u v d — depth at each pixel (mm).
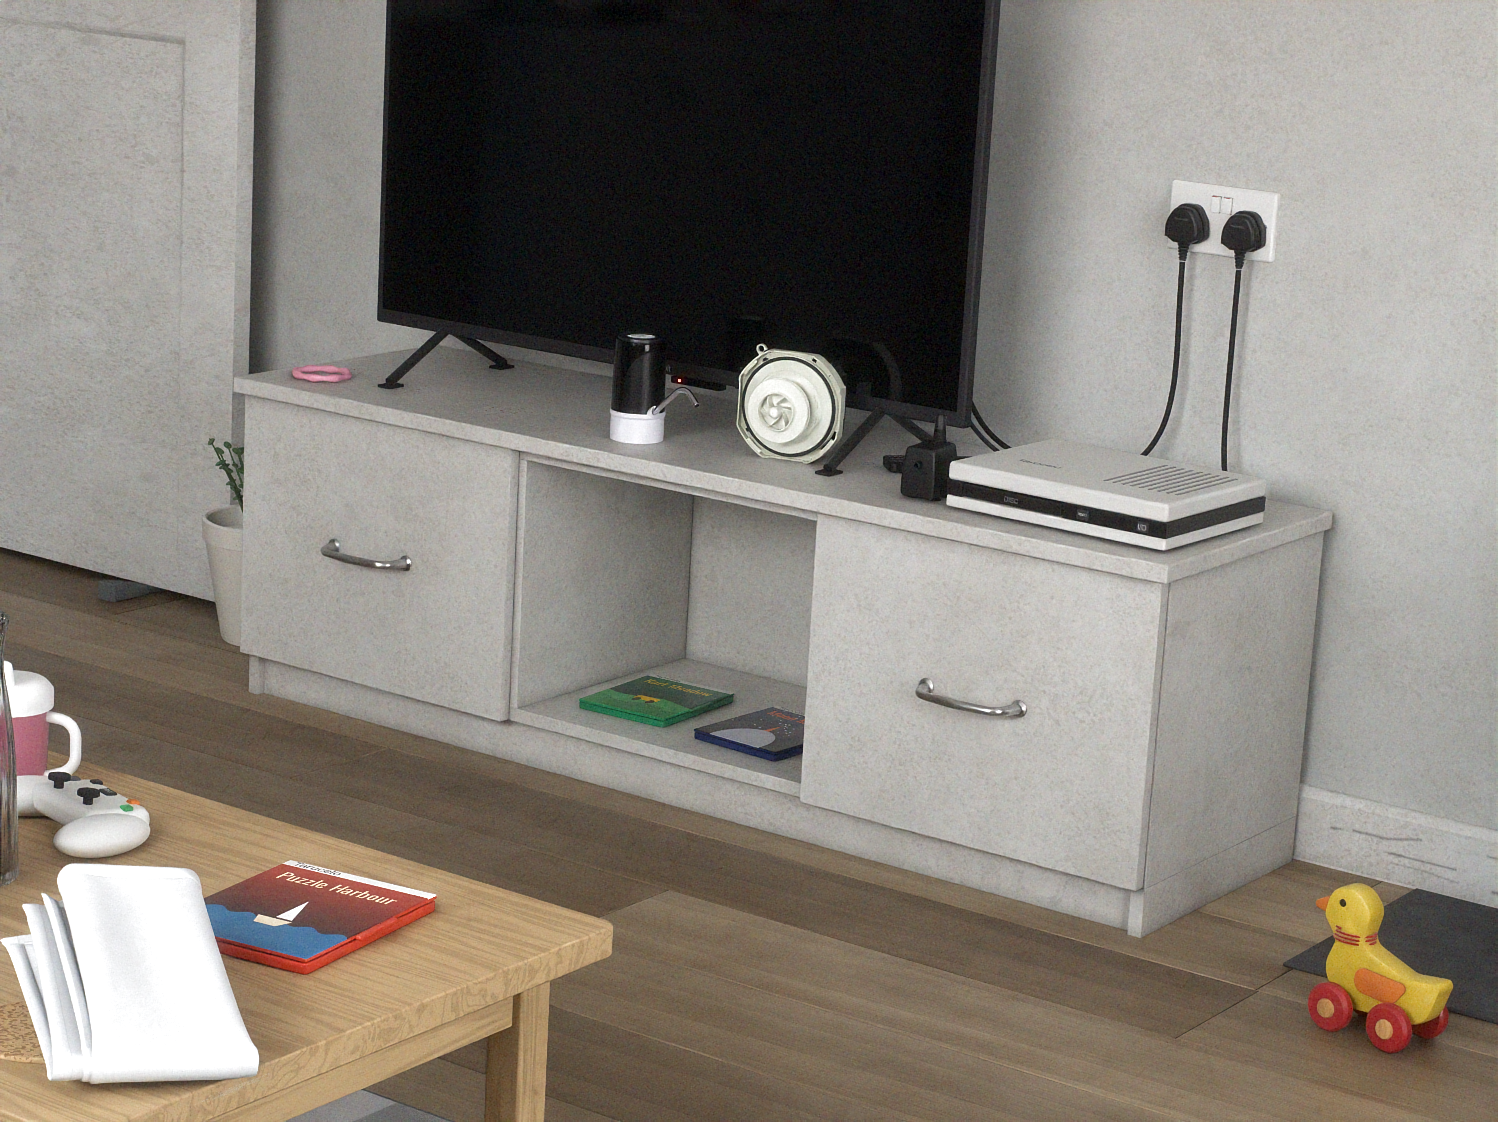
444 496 4299
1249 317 4058
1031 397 4259
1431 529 3959
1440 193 3885
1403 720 4020
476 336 4497
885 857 4012
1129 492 3763
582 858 3973
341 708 4512
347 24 4848
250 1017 2252
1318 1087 3387
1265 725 3977
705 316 4263
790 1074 3344
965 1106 3288
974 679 3858
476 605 4296
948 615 3865
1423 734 4007
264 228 5009
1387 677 4023
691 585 4578
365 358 4663
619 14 4269
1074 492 3782
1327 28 3937
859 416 4421
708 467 4056
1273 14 3976
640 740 4198
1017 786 3845
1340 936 3538
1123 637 3730
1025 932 3801
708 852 4021
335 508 4417
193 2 4856
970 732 3872
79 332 5120
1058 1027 3513
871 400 4132
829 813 4052
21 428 5219
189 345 4971
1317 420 4025
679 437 4230
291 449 4448
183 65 4896
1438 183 3885
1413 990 3483
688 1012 3497
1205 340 4098
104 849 2537
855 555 3930
